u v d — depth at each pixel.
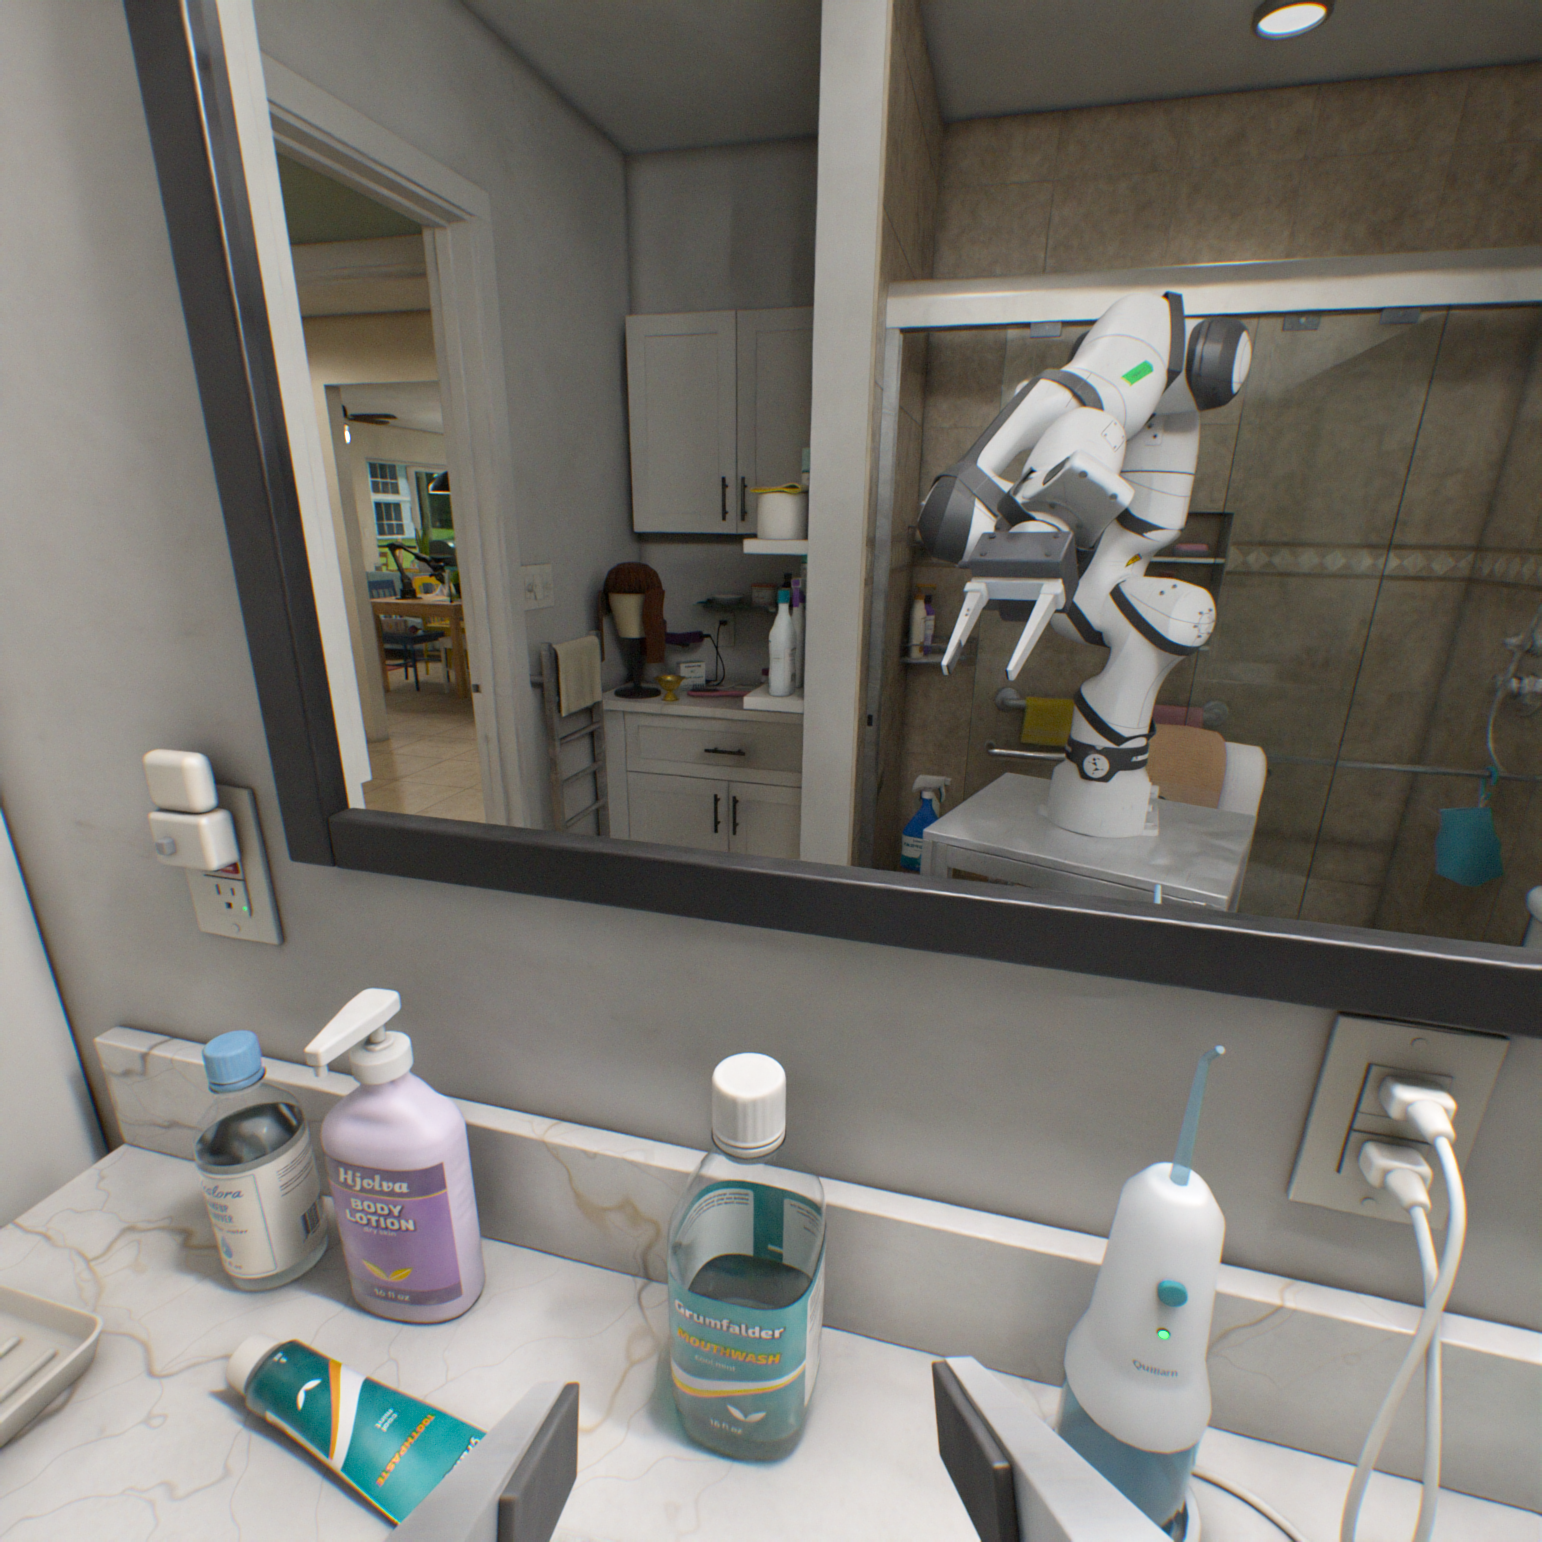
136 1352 0.509
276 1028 0.614
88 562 0.521
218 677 0.523
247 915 0.574
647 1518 0.429
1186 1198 0.357
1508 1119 0.399
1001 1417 0.096
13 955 0.632
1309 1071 0.417
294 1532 0.420
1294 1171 0.433
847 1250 0.506
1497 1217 0.415
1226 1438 0.471
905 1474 0.450
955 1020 0.461
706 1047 0.513
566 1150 0.543
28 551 0.532
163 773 0.521
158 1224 0.600
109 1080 0.653
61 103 0.429
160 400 0.470
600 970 0.516
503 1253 0.581
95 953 0.642
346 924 0.562
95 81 0.421
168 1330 0.523
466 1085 0.580
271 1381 0.461
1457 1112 0.399
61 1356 0.501
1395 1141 0.410
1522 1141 0.400
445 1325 0.529
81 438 0.493
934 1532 0.425
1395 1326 0.427
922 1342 0.514
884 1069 0.484
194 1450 0.456
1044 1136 0.470
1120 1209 0.378
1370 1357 0.434
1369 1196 0.424
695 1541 0.419
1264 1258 0.457
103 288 0.457
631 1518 0.429
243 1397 0.484
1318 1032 0.410
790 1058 0.499
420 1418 0.460
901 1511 0.434
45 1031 0.659
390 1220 0.498
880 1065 0.484
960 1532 0.425
